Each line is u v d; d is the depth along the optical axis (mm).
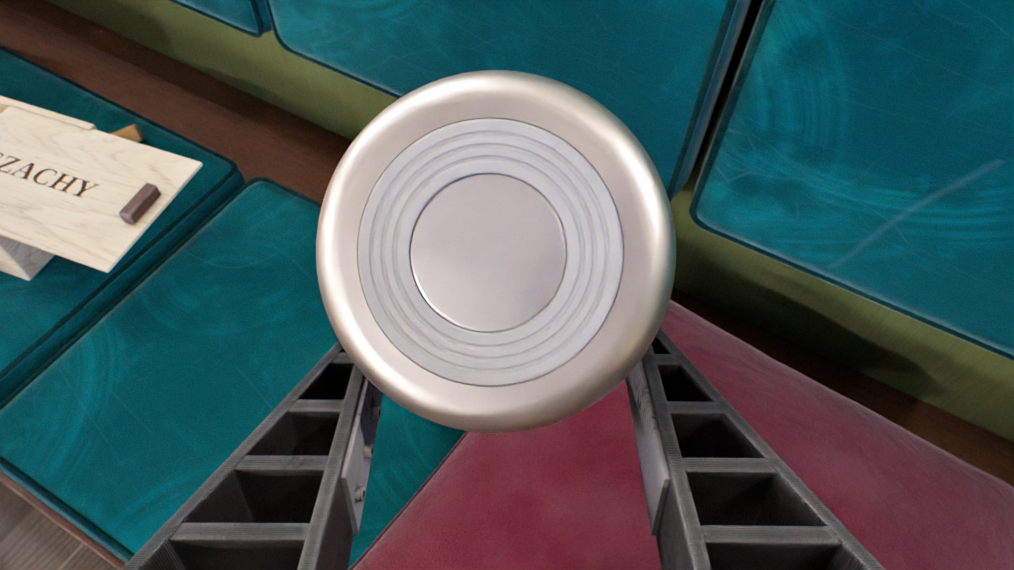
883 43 384
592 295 119
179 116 856
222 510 123
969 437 636
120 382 586
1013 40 351
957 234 444
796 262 536
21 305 627
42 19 961
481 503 429
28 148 641
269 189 718
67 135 652
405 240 122
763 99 446
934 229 450
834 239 497
